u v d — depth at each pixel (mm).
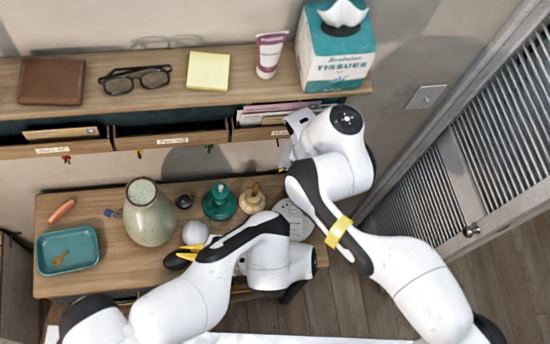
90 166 1524
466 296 2437
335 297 2386
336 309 2367
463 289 2448
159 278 1557
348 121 1033
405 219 2032
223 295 997
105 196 1631
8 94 988
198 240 1517
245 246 1075
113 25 972
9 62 1012
